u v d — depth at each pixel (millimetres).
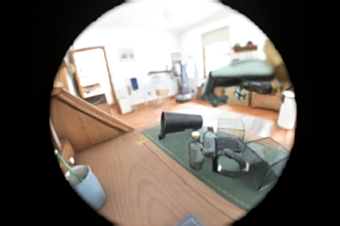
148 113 3151
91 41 2511
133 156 350
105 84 4136
